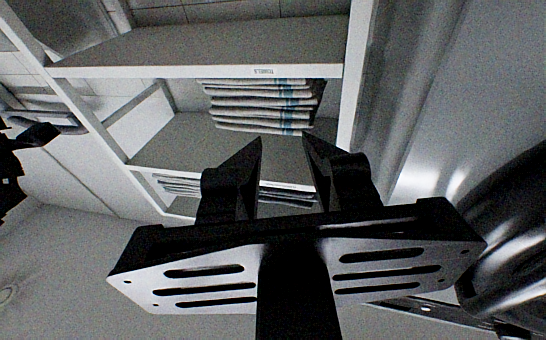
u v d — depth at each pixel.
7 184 0.362
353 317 1.346
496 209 0.198
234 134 0.794
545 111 0.157
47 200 2.203
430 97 0.169
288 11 0.610
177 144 0.786
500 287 0.188
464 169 0.206
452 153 0.197
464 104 0.166
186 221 1.782
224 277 0.091
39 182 1.915
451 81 0.157
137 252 0.094
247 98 0.479
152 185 1.489
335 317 0.075
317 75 0.380
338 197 0.104
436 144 0.194
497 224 0.199
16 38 0.472
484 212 0.208
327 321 0.073
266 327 0.074
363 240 0.078
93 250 1.847
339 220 0.096
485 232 0.210
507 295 0.182
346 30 0.477
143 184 0.821
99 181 1.631
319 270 0.087
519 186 0.182
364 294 0.108
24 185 2.052
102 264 1.751
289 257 0.083
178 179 0.759
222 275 0.090
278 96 0.441
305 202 0.713
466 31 0.136
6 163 0.361
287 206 0.898
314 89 0.446
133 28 0.718
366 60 0.652
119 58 0.499
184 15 0.680
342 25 0.506
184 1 0.652
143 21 0.722
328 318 0.074
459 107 0.168
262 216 0.877
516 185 0.184
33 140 0.401
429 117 0.179
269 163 0.670
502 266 0.221
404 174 0.227
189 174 0.687
